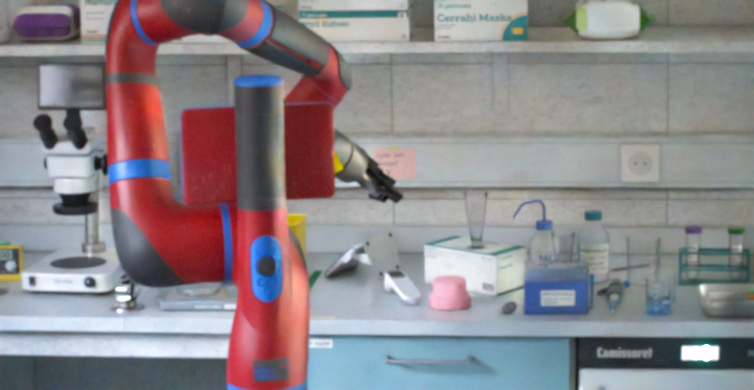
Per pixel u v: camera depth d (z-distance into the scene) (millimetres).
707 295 4258
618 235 4656
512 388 4146
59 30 4475
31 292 4411
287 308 3556
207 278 3605
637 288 4344
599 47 4322
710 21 4563
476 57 4634
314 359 4179
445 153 4632
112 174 3615
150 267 3567
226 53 4410
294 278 3583
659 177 4582
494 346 4134
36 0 4719
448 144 4628
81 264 4452
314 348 4175
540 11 4600
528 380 4139
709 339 4082
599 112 4627
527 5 4601
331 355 4174
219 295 4259
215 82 4709
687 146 4570
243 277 3553
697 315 4110
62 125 4766
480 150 4622
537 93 4634
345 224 4737
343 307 4236
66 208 4406
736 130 4601
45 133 4333
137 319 4183
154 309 4247
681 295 4276
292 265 3589
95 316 4198
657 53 4589
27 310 4255
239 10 3616
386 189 4088
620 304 4213
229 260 3583
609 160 4595
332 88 3903
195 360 4774
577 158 4602
